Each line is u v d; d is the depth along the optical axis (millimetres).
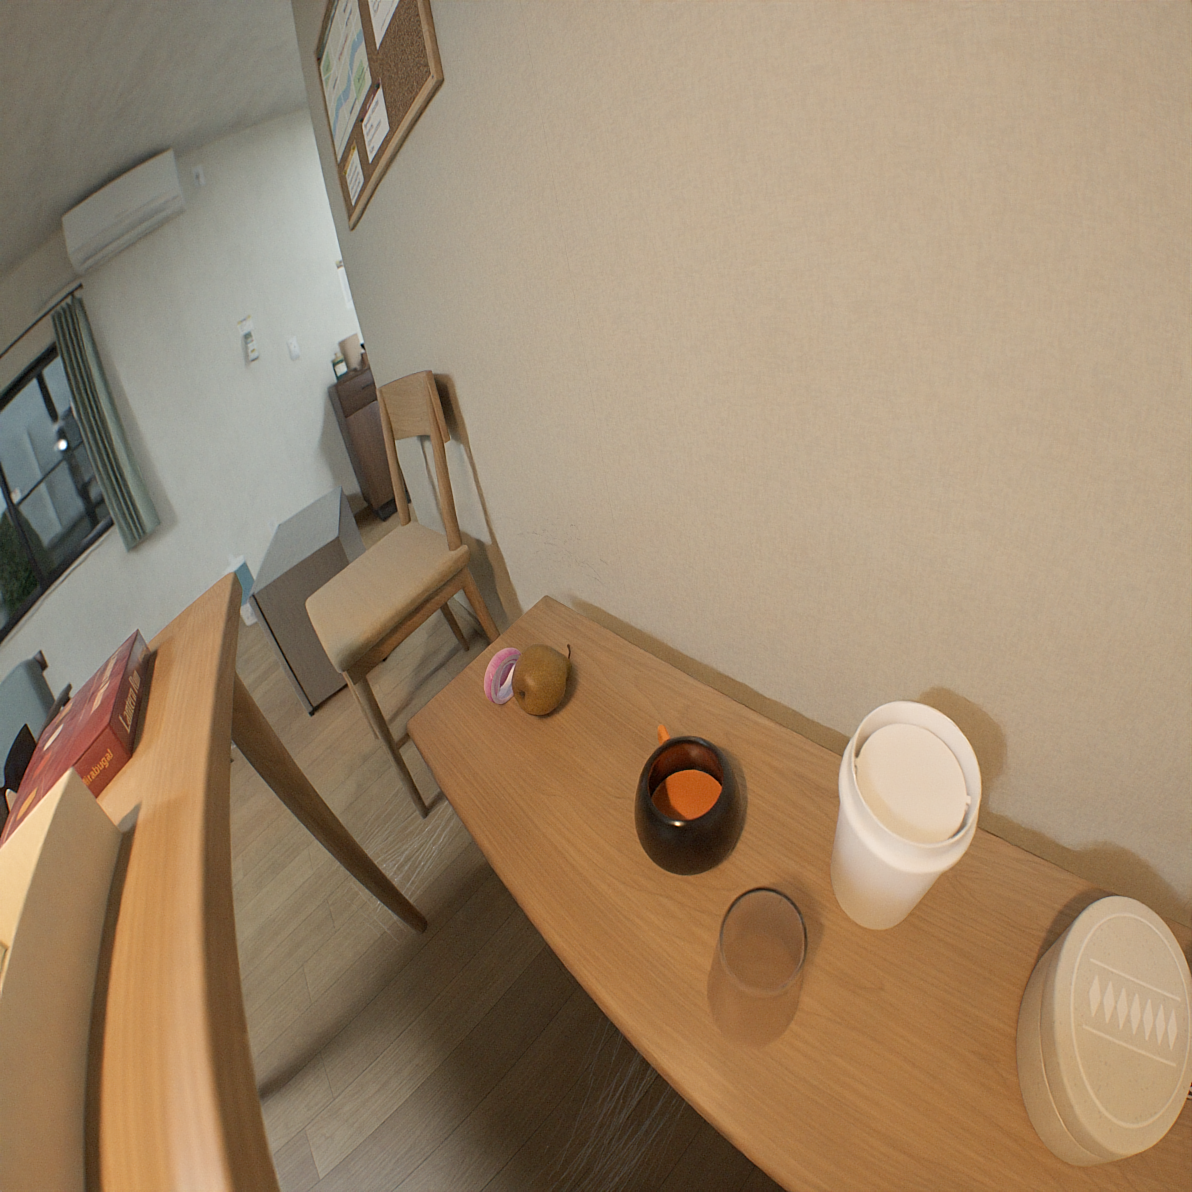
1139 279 117
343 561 1353
